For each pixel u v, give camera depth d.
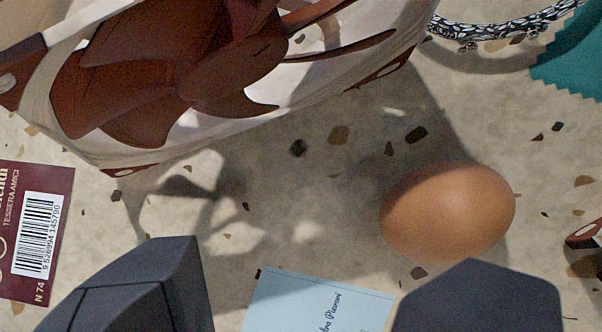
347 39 0.222
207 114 0.259
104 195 0.287
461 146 0.231
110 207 0.286
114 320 0.114
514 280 0.101
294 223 0.256
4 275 0.310
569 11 0.200
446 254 0.198
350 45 0.200
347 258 0.249
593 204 0.217
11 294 0.309
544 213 0.223
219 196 0.267
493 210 0.183
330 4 0.183
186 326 0.139
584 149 0.216
